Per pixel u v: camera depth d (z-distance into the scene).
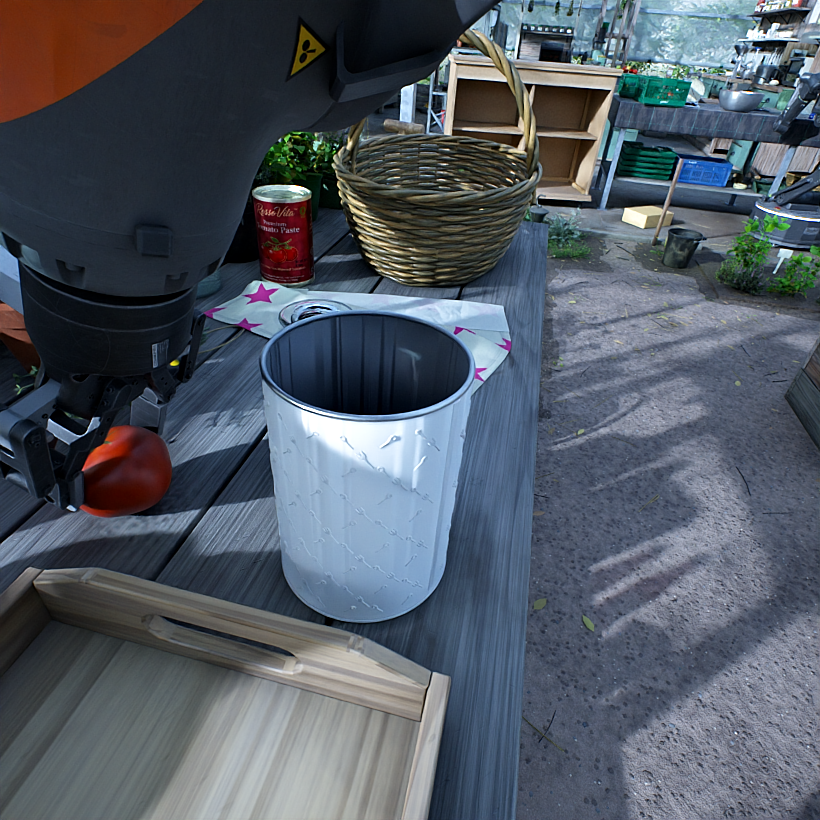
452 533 0.370
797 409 1.998
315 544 0.277
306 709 0.260
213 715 0.255
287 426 0.240
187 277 0.223
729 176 4.507
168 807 0.224
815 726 1.060
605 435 1.815
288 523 0.286
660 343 2.422
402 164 0.938
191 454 0.419
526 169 0.831
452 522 0.379
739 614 1.263
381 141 0.881
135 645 0.281
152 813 0.222
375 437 0.228
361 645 0.241
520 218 0.736
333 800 0.230
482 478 0.419
